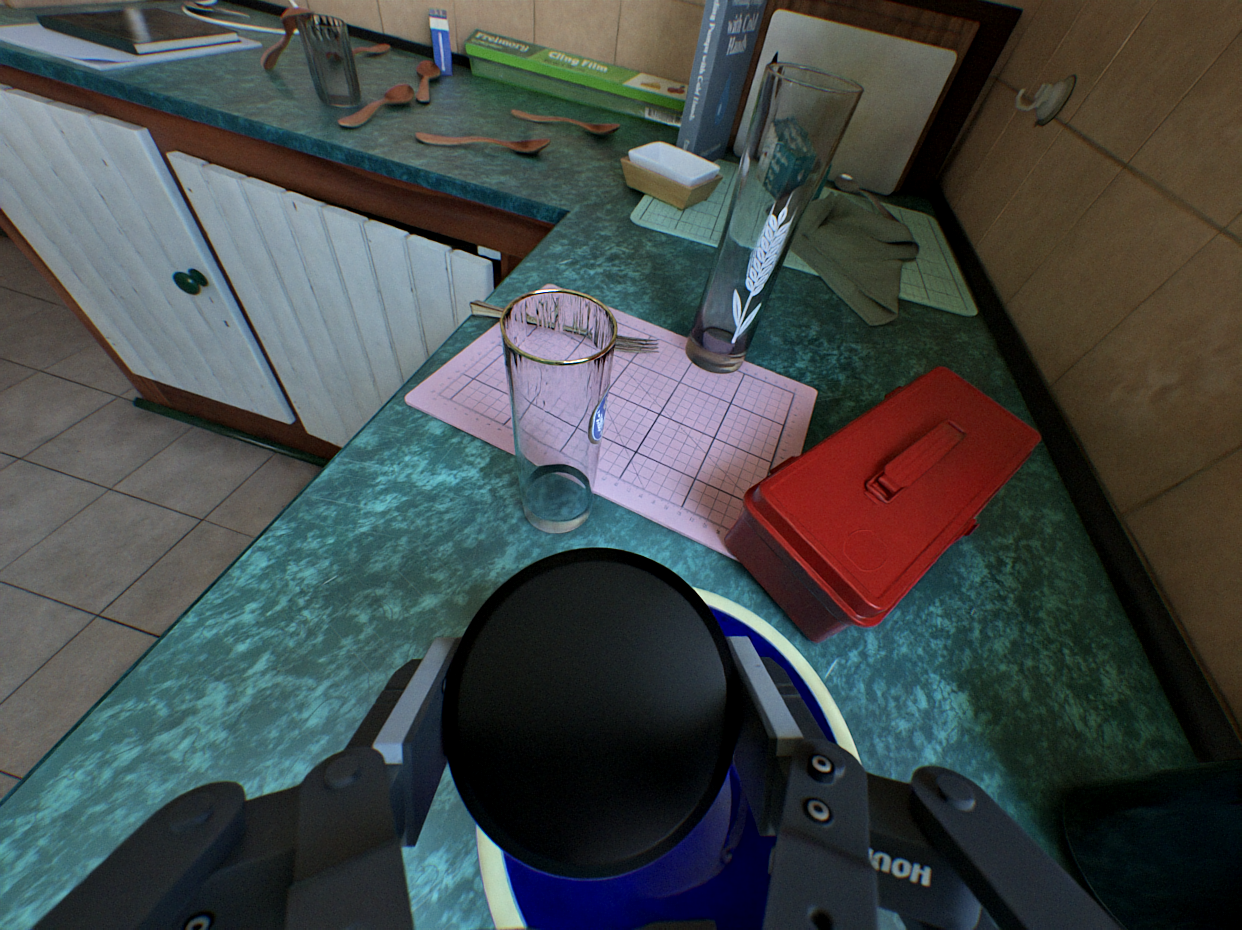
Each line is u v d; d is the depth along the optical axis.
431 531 0.303
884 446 0.320
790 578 0.283
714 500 0.351
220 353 1.107
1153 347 0.405
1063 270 0.536
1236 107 0.401
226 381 1.182
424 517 0.308
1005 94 0.795
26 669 0.957
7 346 1.476
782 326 0.534
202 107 0.680
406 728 0.089
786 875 0.060
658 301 0.528
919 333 0.572
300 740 0.223
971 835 0.072
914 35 0.795
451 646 0.115
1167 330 0.398
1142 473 0.381
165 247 0.914
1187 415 0.362
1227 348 0.350
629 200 0.700
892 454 0.317
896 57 0.798
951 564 0.350
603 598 0.110
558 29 0.958
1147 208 0.454
